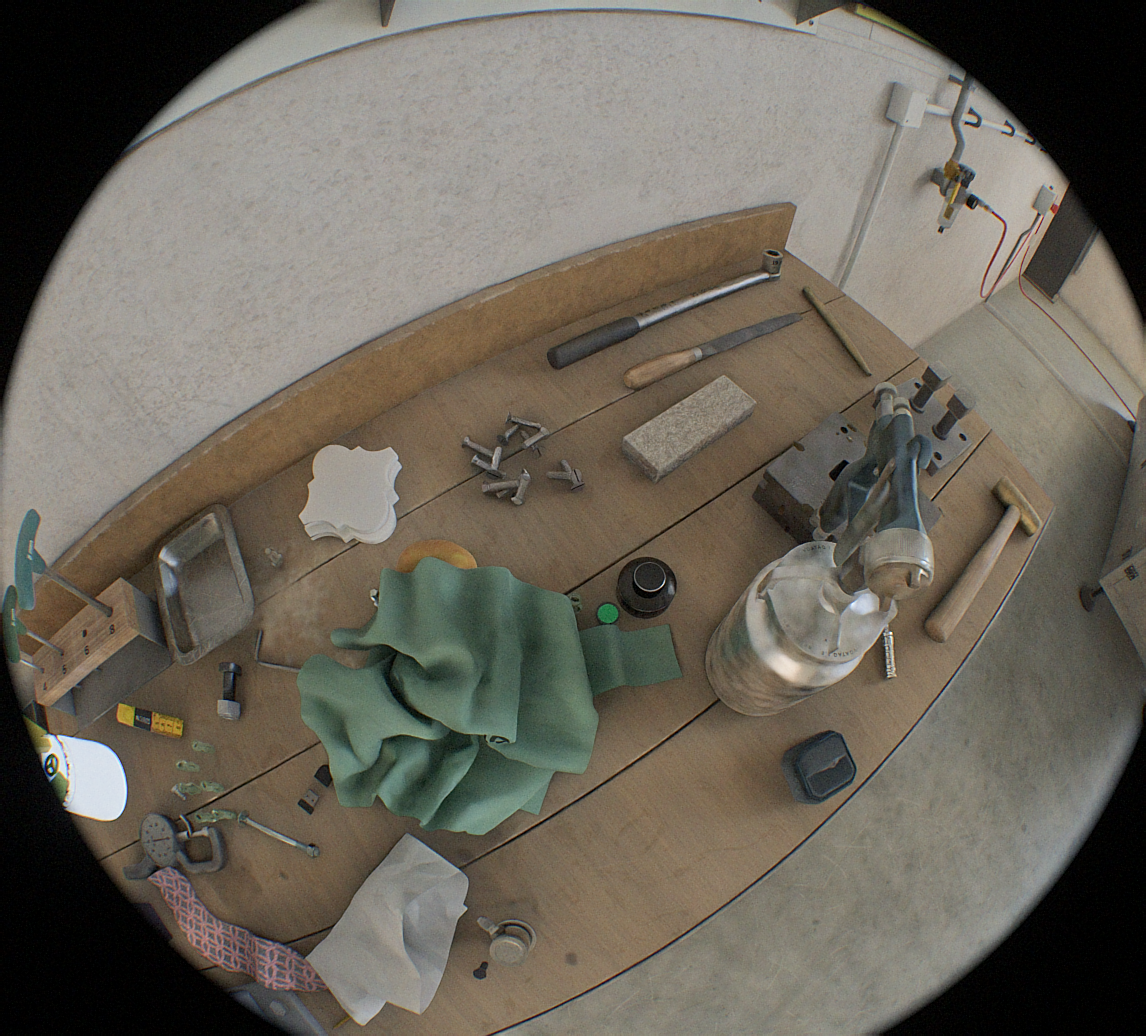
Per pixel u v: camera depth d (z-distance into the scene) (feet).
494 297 1.726
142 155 0.642
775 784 1.261
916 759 3.693
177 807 1.110
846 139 2.031
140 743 1.190
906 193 2.795
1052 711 3.759
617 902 1.107
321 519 1.564
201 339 1.184
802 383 1.958
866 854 3.312
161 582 1.379
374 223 1.292
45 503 1.044
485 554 1.578
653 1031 2.599
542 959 1.017
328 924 1.011
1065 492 5.169
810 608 0.975
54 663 1.055
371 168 1.134
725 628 1.246
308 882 1.069
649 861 1.165
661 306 2.040
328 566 1.543
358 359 1.575
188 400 1.294
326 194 1.115
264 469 1.637
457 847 1.169
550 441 1.780
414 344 1.677
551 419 1.826
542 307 1.903
